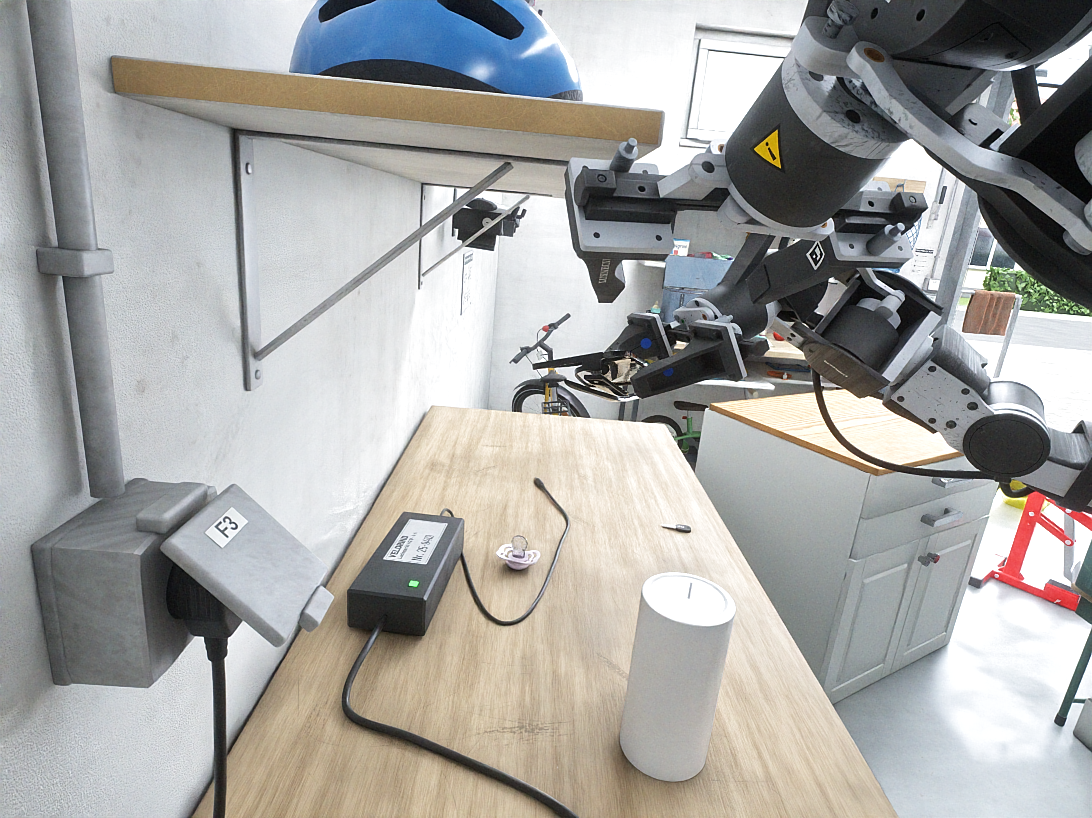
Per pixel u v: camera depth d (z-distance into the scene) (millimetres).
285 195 561
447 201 1521
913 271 3665
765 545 1990
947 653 2214
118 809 387
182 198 401
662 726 511
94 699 355
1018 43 184
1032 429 489
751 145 248
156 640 323
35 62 269
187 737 465
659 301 3701
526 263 3631
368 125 361
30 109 278
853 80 217
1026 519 2652
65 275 290
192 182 411
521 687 614
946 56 190
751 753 561
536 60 409
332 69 402
